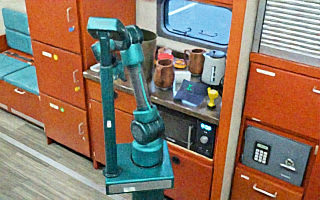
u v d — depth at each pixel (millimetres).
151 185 1603
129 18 2610
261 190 2052
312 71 1666
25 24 3370
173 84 2215
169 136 2198
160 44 2657
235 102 1823
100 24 1283
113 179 1575
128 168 1644
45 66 2551
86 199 2459
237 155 2120
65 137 2763
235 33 1627
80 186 2568
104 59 1341
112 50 1650
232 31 1632
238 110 1916
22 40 3479
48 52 2470
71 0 2155
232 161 2105
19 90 3063
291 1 1627
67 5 2190
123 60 1535
